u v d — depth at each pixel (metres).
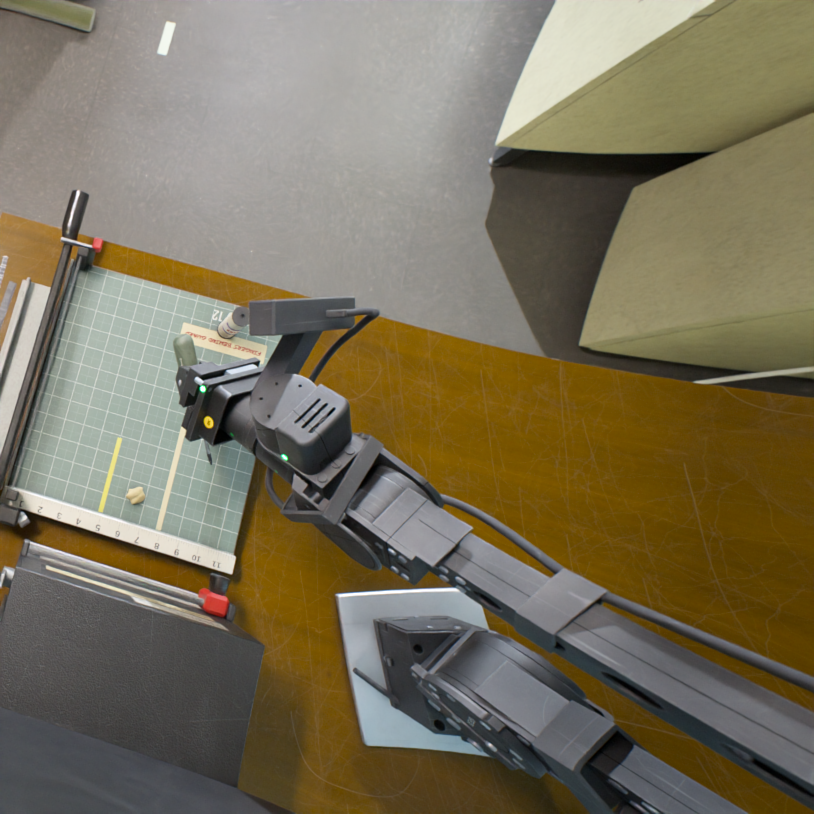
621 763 0.561
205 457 0.797
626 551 0.805
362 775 0.763
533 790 0.764
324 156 1.692
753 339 1.422
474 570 0.463
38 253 0.877
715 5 1.285
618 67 1.374
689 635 0.413
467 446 0.825
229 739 0.589
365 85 1.725
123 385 0.814
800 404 0.833
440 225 1.655
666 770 0.554
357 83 1.726
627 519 0.810
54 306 0.803
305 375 0.844
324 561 0.803
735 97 1.442
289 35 1.753
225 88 1.729
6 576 0.728
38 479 0.795
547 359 0.844
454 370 0.842
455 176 1.677
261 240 1.654
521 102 1.557
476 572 0.461
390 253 1.644
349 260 1.642
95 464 0.797
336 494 0.509
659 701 0.413
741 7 1.292
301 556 0.804
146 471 0.795
